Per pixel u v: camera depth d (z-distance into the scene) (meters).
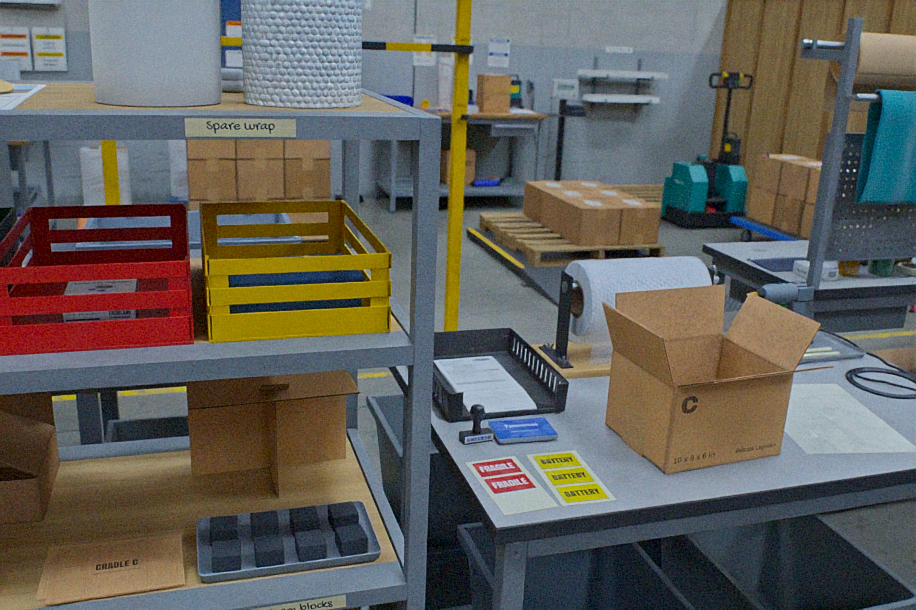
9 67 5.072
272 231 1.590
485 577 1.880
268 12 1.154
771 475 1.542
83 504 1.537
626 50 8.866
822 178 2.611
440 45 4.016
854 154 2.636
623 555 2.055
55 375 1.103
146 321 1.177
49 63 7.314
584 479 1.499
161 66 1.118
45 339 1.144
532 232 6.560
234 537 1.431
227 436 1.653
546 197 6.645
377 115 1.140
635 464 1.562
